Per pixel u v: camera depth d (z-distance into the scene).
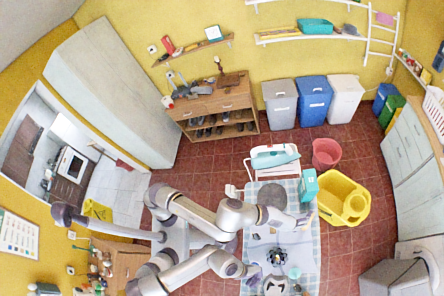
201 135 2.225
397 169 0.985
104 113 1.220
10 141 0.952
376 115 1.574
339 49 1.215
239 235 1.474
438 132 0.393
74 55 0.753
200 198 1.826
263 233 0.675
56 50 0.553
